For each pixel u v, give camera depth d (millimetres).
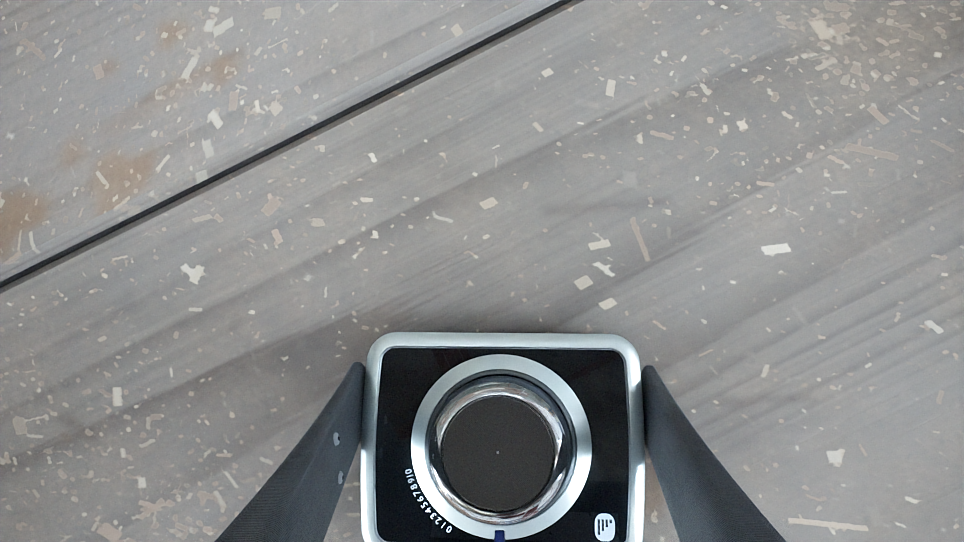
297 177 186
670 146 179
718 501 111
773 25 181
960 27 177
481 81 185
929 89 176
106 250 187
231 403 180
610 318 175
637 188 178
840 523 165
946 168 173
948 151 174
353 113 189
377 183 184
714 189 177
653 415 149
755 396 170
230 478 177
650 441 152
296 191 185
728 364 171
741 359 171
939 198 172
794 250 174
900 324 169
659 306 174
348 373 158
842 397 168
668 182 178
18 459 182
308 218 184
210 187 188
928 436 166
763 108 179
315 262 183
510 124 183
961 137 174
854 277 172
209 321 183
